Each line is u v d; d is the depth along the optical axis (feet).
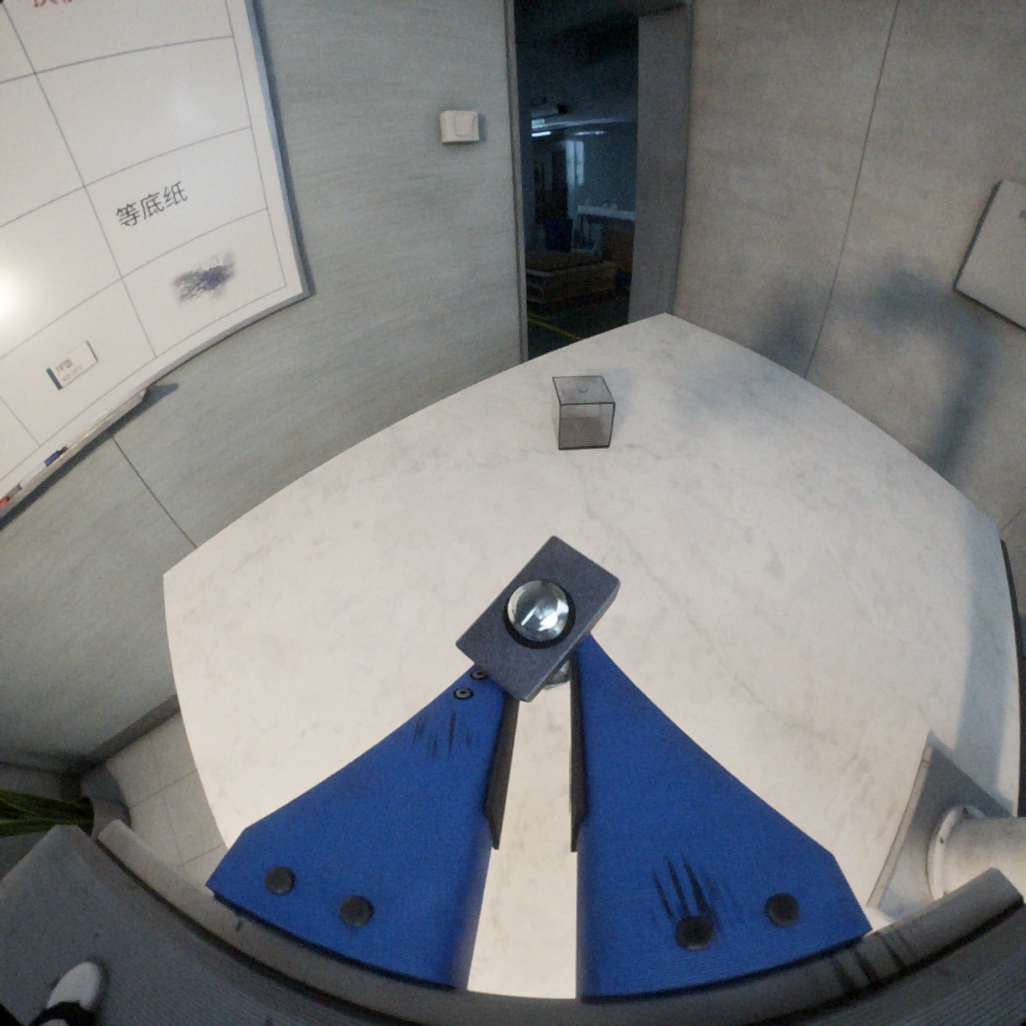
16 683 1.098
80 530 1.465
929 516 1.379
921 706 0.741
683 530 1.455
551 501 1.587
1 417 0.734
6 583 0.983
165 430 1.809
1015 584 1.871
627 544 1.426
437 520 1.541
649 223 4.278
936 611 0.988
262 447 2.521
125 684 2.167
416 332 2.922
